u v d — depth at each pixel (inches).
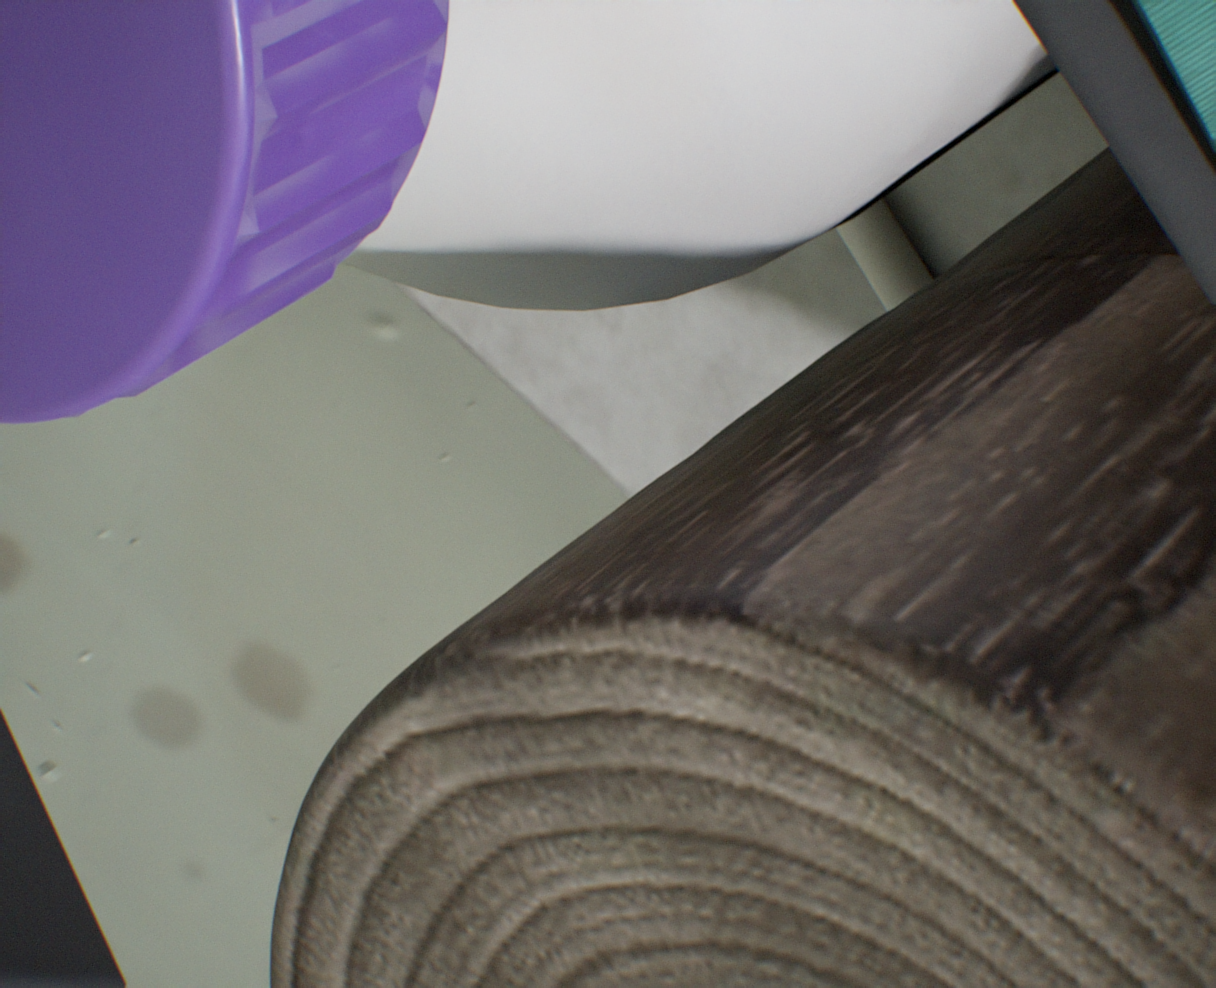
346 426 14.61
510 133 6.29
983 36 6.66
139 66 5.26
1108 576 6.13
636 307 13.58
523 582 6.81
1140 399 6.75
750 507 6.49
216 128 5.22
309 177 5.49
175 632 13.32
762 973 6.40
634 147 6.44
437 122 6.20
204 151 5.26
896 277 12.46
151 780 12.74
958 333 7.28
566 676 6.35
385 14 5.48
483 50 6.07
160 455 13.96
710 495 6.67
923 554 6.15
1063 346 7.02
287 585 13.78
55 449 13.71
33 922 3.38
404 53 5.53
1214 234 2.97
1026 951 5.96
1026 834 5.83
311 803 7.00
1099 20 2.38
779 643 5.99
